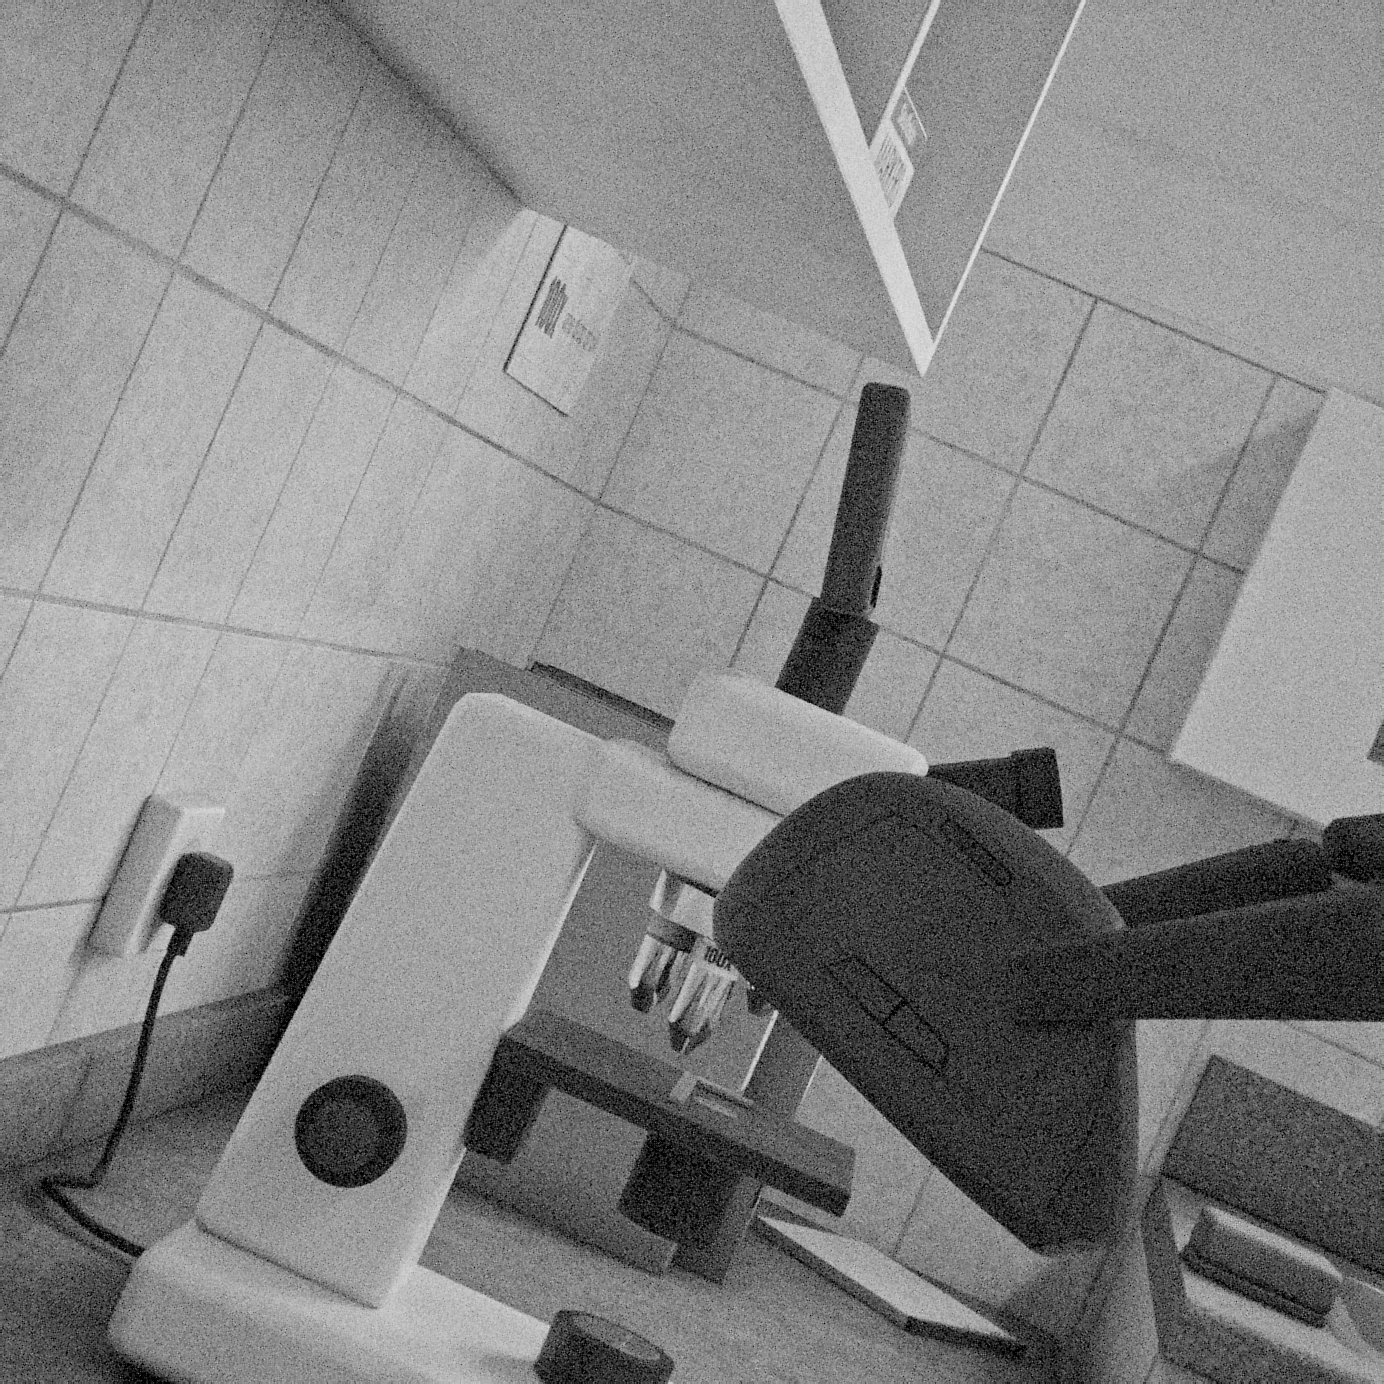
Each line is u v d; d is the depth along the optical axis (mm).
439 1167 1448
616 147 1464
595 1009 2095
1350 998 653
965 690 2534
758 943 703
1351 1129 2472
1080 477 2527
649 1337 1906
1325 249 2508
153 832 1667
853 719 2544
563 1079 1407
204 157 1346
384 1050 1447
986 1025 682
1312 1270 2020
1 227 1169
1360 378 2503
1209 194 2520
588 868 2097
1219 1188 2483
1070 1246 680
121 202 1275
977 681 2533
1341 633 2376
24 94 1138
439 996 1445
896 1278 2392
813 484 2552
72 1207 1596
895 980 691
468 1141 1450
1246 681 2384
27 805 1482
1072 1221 676
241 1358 1387
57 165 1195
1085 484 2526
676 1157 1450
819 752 1424
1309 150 2511
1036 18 1873
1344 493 2378
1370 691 2372
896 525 2544
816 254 1531
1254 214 2516
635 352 2461
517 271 1975
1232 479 2513
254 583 1696
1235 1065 2485
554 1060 1408
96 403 1344
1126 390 2524
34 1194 1626
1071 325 2530
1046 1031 679
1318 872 740
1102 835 2518
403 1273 1459
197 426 1490
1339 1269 2365
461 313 1884
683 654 2562
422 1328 1456
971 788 1418
